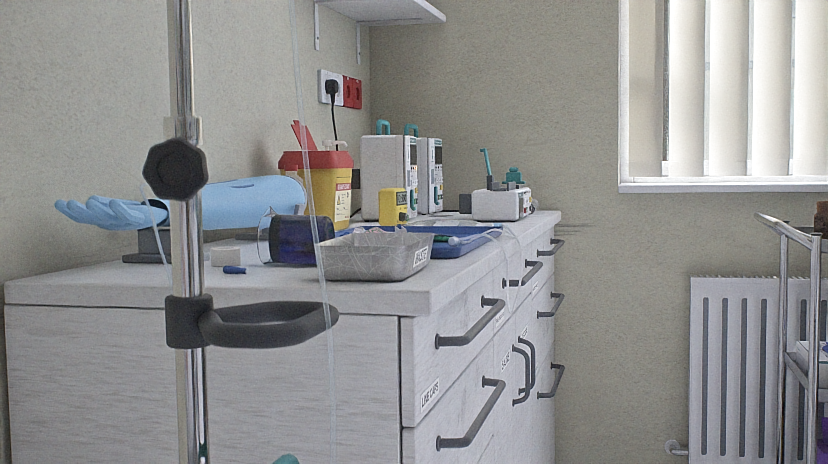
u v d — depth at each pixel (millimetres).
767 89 2540
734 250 2529
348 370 1051
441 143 2569
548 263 2474
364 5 2344
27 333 1152
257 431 1085
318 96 2304
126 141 1453
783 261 2297
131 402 1124
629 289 2606
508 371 1749
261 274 1192
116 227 1234
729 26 2542
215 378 1093
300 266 1279
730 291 2466
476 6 2646
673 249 2568
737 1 2517
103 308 1124
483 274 1352
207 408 731
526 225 2030
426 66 2696
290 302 761
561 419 2684
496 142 2664
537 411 2235
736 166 2550
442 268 1230
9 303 1157
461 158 2693
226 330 652
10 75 1185
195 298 711
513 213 2126
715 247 2540
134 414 1124
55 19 1276
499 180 2671
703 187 2507
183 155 666
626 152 2743
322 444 1067
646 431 2627
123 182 1445
